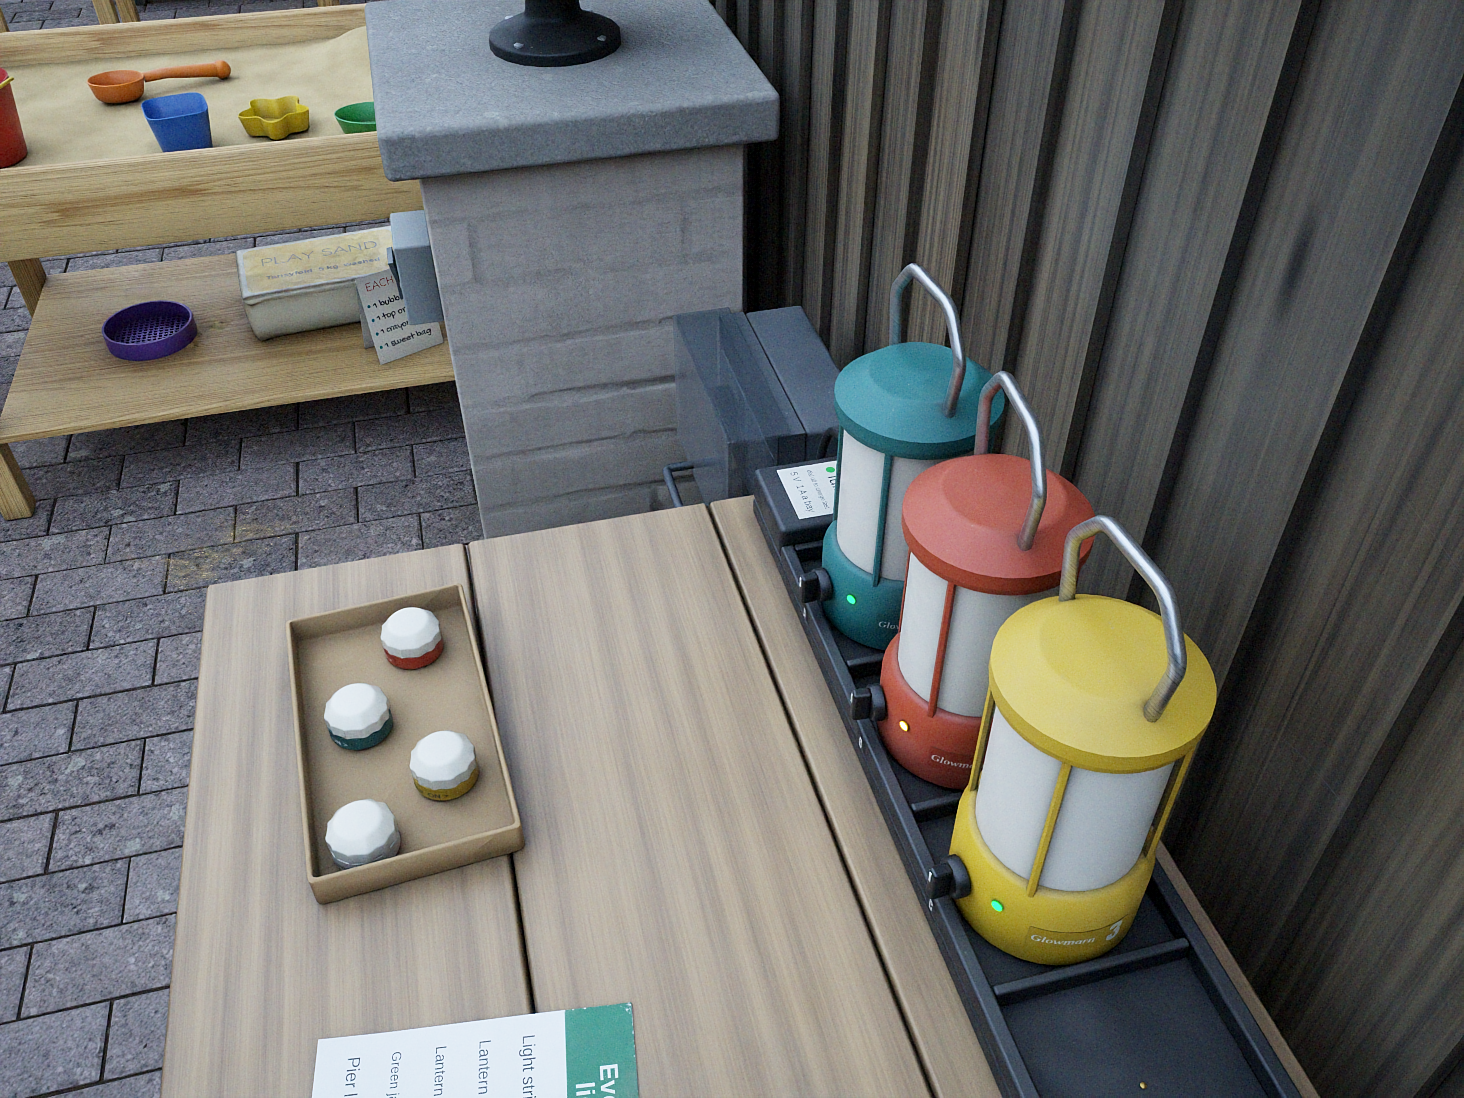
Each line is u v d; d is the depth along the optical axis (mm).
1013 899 567
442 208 1214
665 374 1411
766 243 1464
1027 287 833
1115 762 487
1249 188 578
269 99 1894
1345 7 509
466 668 754
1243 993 597
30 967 1435
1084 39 710
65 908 1492
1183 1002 579
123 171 1700
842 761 704
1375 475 536
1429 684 526
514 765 702
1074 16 714
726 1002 593
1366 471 542
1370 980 596
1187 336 648
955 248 921
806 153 1272
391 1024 585
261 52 2145
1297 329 565
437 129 1136
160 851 1559
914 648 636
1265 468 604
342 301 2146
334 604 801
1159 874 616
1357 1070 614
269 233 2806
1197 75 611
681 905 634
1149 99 649
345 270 2158
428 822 669
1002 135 831
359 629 779
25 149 1812
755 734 719
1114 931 579
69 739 1693
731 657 766
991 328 890
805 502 817
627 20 1354
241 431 2231
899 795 653
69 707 1734
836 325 1268
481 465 1427
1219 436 645
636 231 1285
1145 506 717
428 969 606
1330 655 583
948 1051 575
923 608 613
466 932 622
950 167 912
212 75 2029
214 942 617
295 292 2109
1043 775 518
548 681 750
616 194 1252
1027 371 854
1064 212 763
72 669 1787
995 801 558
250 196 1767
